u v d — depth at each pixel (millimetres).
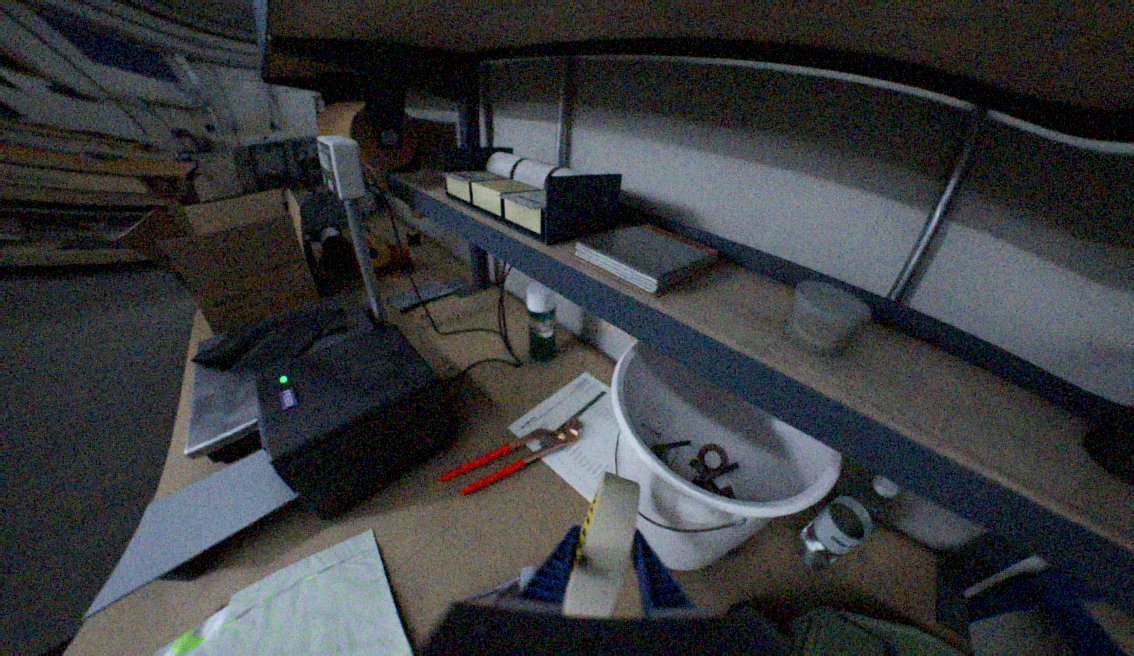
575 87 577
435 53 579
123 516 781
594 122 580
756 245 482
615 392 334
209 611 239
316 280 845
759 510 243
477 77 680
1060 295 266
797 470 370
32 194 2513
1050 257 264
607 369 740
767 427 460
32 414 1001
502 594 342
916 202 341
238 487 302
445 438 485
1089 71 140
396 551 351
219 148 3468
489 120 766
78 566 704
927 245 328
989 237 303
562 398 642
